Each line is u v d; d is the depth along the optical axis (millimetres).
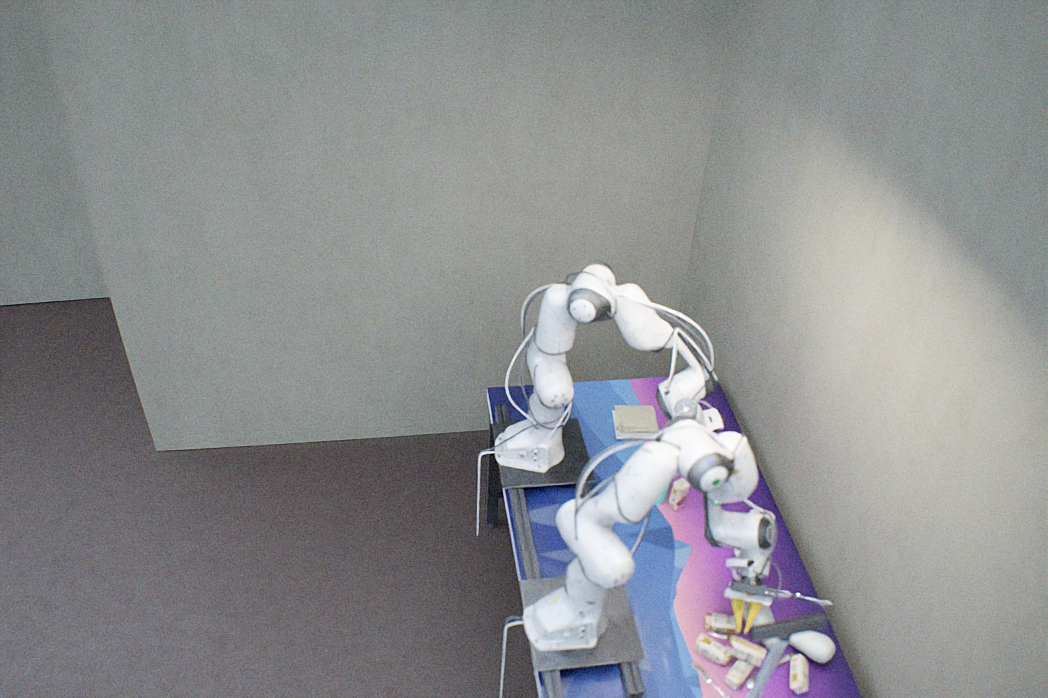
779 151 2569
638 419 2908
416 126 2915
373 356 3528
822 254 2358
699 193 3265
